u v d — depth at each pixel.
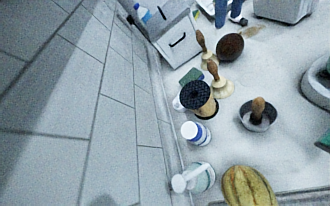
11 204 0.099
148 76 0.491
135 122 0.284
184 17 0.388
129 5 0.677
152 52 0.737
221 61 0.445
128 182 0.195
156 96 0.461
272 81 0.324
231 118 0.346
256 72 0.357
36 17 0.200
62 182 0.131
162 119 0.409
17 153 0.115
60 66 0.193
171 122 0.459
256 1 0.384
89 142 0.176
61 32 0.228
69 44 0.230
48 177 0.124
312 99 0.257
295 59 0.314
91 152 0.170
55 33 0.217
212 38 0.519
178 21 0.394
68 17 0.266
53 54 0.193
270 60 0.348
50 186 0.122
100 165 0.172
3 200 0.097
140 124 0.295
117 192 0.174
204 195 0.309
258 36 0.400
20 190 0.106
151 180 0.238
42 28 0.199
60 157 0.140
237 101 0.355
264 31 0.395
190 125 0.302
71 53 0.224
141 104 0.343
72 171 0.142
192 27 0.421
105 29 0.378
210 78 0.442
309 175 0.227
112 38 0.389
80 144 0.163
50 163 0.130
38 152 0.127
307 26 0.329
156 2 0.692
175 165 0.338
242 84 0.367
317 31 0.311
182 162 0.374
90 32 0.305
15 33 0.162
